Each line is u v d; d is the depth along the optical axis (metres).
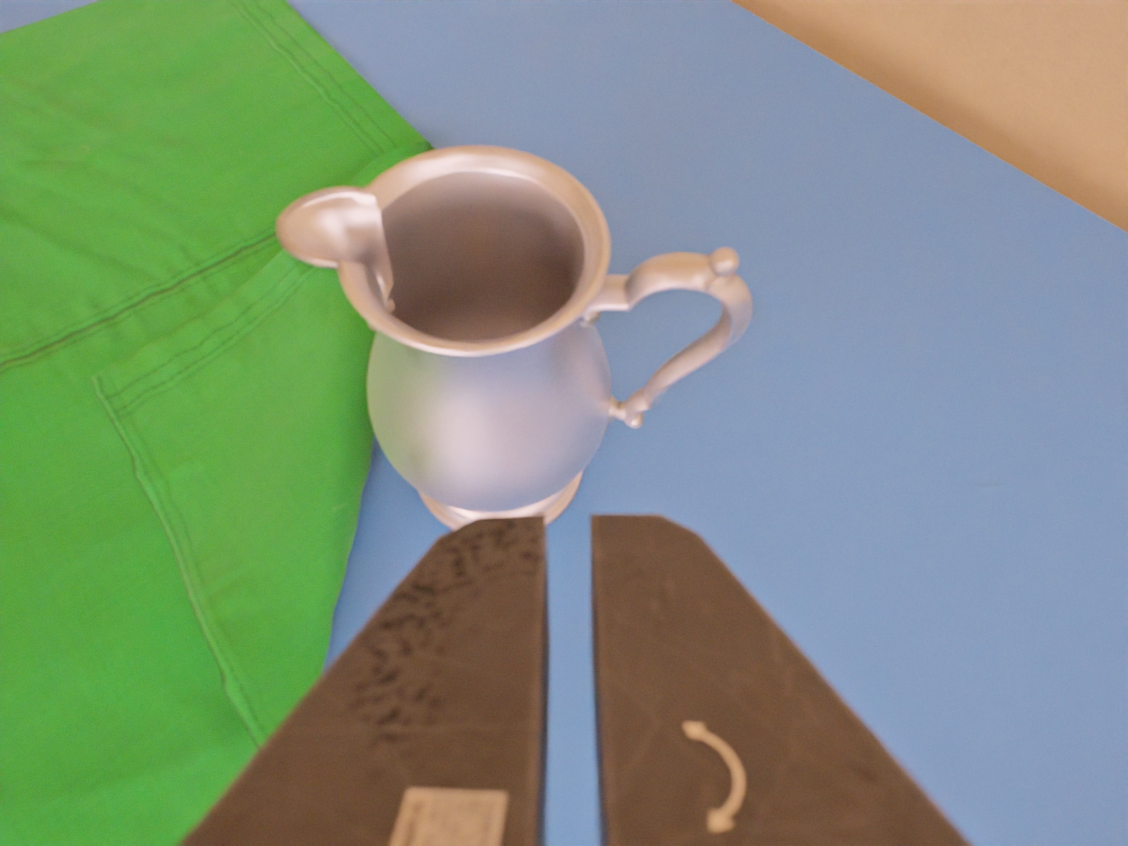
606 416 0.208
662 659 0.087
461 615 0.094
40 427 0.251
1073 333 0.288
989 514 0.252
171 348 0.266
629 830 0.069
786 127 0.336
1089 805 0.212
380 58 0.348
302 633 0.211
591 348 0.191
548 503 0.239
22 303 0.275
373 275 0.168
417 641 0.090
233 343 0.266
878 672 0.227
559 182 0.173
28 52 0.337
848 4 0.379
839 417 0.268
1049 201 0.320
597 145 0.327
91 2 0.358
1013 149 0.367
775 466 0.258
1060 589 0.241
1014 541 0.248
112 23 0.348
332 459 0.232
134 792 0.203
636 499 0.250
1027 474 0.260
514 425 0.180
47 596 0.227
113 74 0.333
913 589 0.239
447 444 0.184
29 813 0.200
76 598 0.227
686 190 0.316
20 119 0.318
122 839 0.198
